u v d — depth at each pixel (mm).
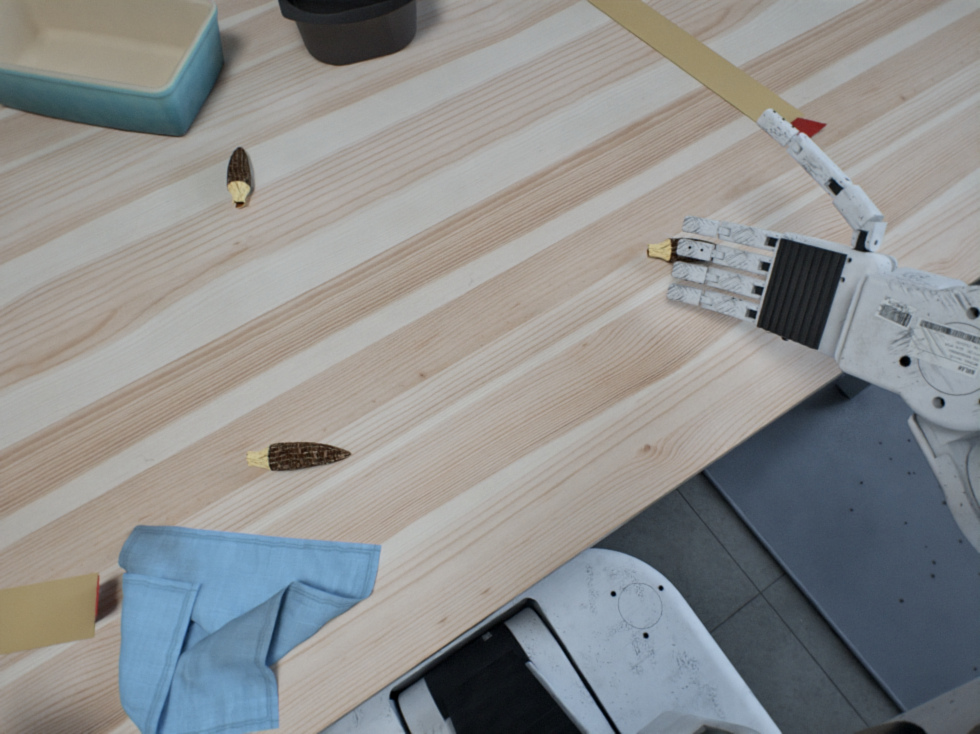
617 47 789
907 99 751
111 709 497
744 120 739
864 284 438
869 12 812
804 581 1200
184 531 548
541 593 838
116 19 759
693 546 1236
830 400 1347
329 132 735
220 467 575
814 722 1113
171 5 727
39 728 492
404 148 725
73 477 572
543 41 794
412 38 789
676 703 785
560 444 582
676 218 683
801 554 1220
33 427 591
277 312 639
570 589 839
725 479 1280
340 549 544
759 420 590
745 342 623
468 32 801
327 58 768
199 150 725
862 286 445
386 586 533
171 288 651
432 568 538
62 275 659
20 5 758
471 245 671
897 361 421
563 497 562
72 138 734
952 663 1142
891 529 1238
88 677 506
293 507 560
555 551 543
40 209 693
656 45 788
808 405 1343
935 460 422
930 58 778
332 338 627
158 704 485
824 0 821
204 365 616
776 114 523
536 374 610
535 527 552
